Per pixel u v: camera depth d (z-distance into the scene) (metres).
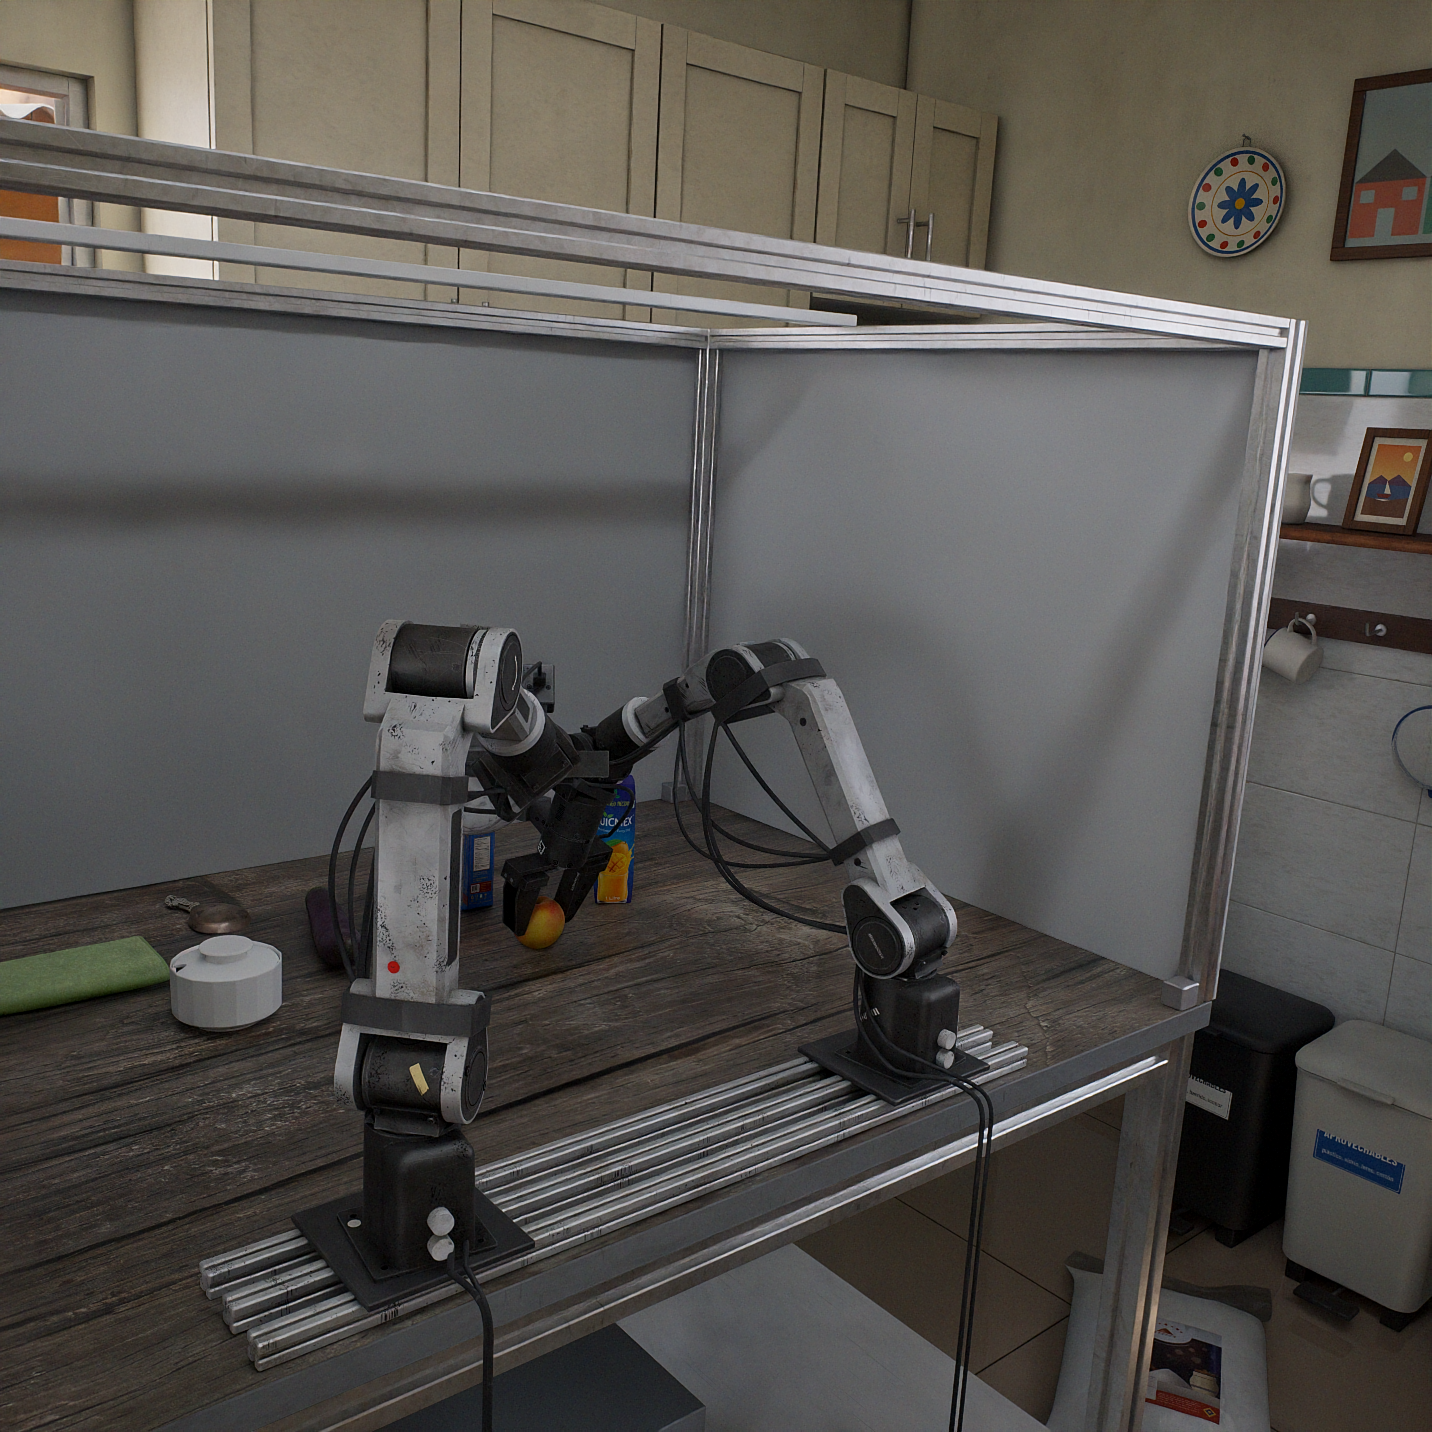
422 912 0.936
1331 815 2.653
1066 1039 1.427
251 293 1.639
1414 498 2.351
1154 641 1.559
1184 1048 1.548
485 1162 1.141
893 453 1.840
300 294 1.672
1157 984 1.581
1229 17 2.655
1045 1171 2.845
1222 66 2.675
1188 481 1.507
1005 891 1.763
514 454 1.934
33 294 1.519
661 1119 1.186
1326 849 2.667
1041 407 1.648
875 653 1.902
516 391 1.916
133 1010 1.383
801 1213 1.200
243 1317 0.923
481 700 0.940
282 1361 0.893
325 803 1.858
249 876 1.777
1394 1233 2.351
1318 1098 2.417
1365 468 2.430
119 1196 1.067
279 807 1.818
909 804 1.879
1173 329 1.253
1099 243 2.918
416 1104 0.950
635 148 2.446
